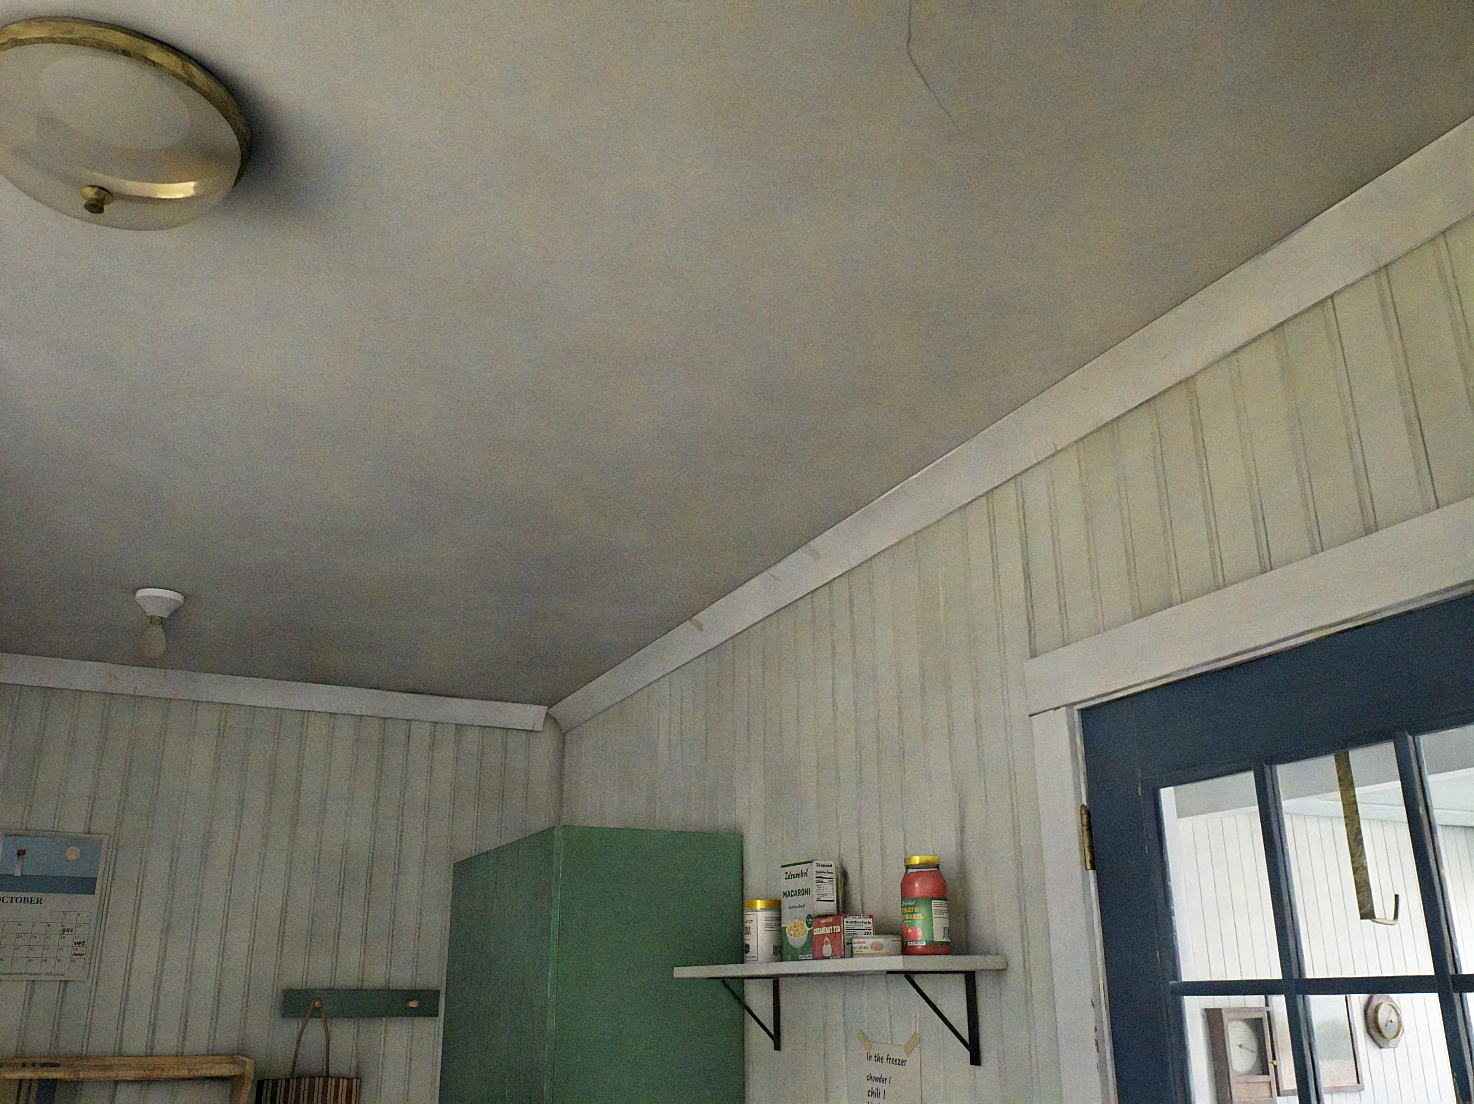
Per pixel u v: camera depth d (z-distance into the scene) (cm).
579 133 140.3
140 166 127.9
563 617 320.4
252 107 135.5
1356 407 154.0
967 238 160.5
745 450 222.8
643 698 360.9
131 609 311.6
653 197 151.8
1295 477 161.0
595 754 391.6
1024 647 206.6
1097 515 194.9
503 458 225.4
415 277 168.3
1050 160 145.4
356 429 213.3
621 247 162.0
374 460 225.8
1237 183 149.6
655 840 280.0
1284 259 162.2
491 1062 288.6
